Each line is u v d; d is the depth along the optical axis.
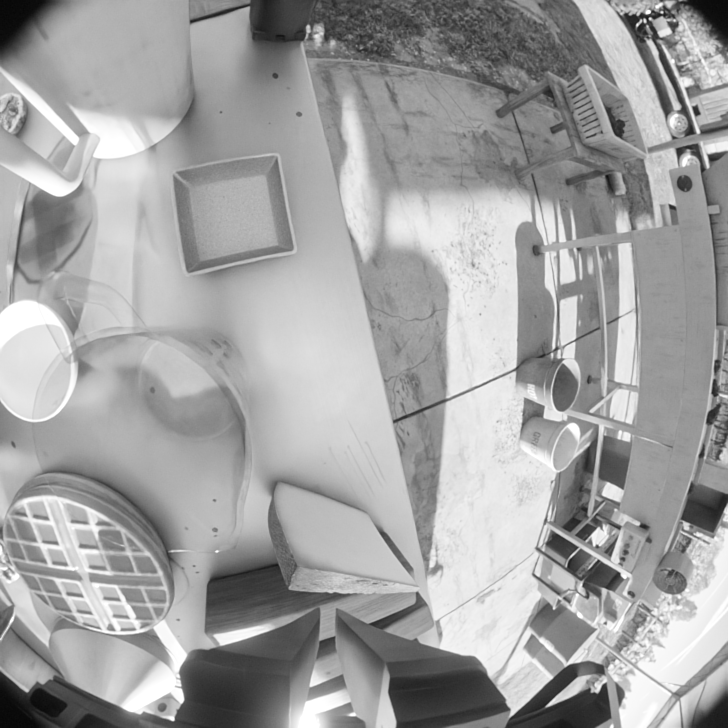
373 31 0.952
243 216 0.206
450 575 1.624
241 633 0.183
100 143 0.131
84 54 0.058
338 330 0.254
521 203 1.412
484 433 1.507
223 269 0.212
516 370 1.538
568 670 0.056
